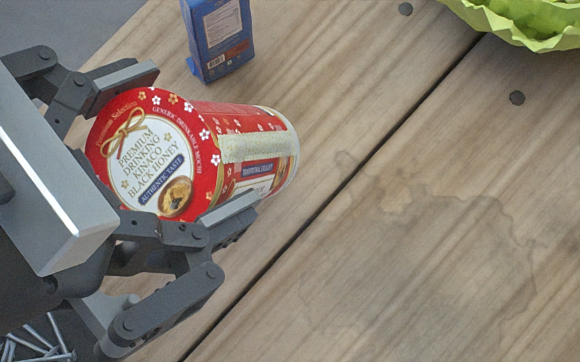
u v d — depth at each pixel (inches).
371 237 25.97
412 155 26.50
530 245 25.87
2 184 15.09
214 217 19.97
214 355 25.29
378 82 26.99
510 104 26.81
